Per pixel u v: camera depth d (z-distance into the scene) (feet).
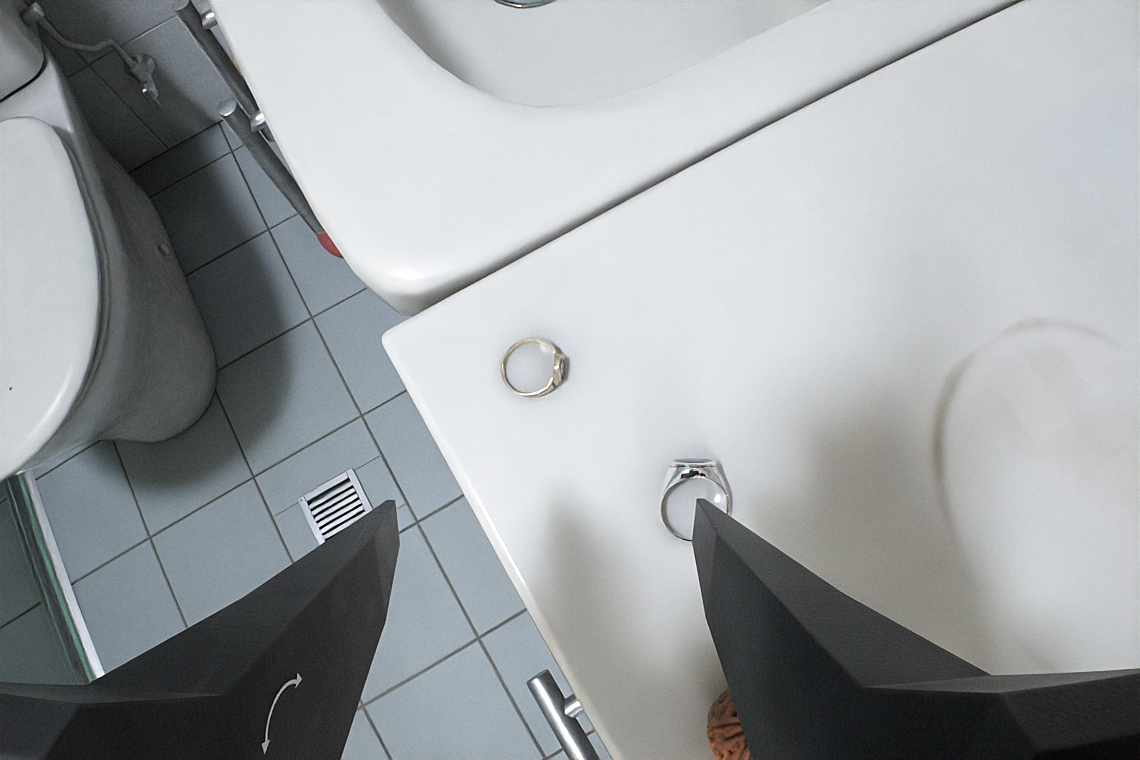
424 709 3.106
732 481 0.647
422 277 0.706
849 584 0.620
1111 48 0.794
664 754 0.582
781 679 0.290
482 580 3.265
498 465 0.652
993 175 0.738
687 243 0.715
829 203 0.727
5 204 2.193
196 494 3.380
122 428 2.894
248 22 0.804
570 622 0.613
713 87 0.768
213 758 0.208
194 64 3.542
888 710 0.212
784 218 0.722
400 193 0.733
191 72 3.575
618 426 0.662
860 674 0.236
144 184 3.883
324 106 0.765
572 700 0.947
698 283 0.702
